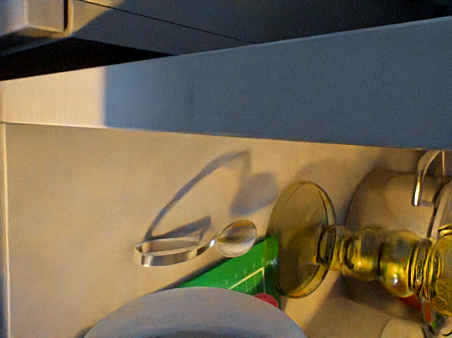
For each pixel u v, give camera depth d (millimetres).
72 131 195
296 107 70
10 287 181
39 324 192
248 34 279
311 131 68
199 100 87
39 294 191
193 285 259
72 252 201
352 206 405
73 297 203
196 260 263
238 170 285
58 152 191
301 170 343
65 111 131
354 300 425
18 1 181
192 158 252
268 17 293
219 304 111
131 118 105
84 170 201
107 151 210
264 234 313
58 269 196
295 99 70
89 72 119
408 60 56
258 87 75
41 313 192
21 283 184
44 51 236
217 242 253
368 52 60
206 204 265
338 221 399
